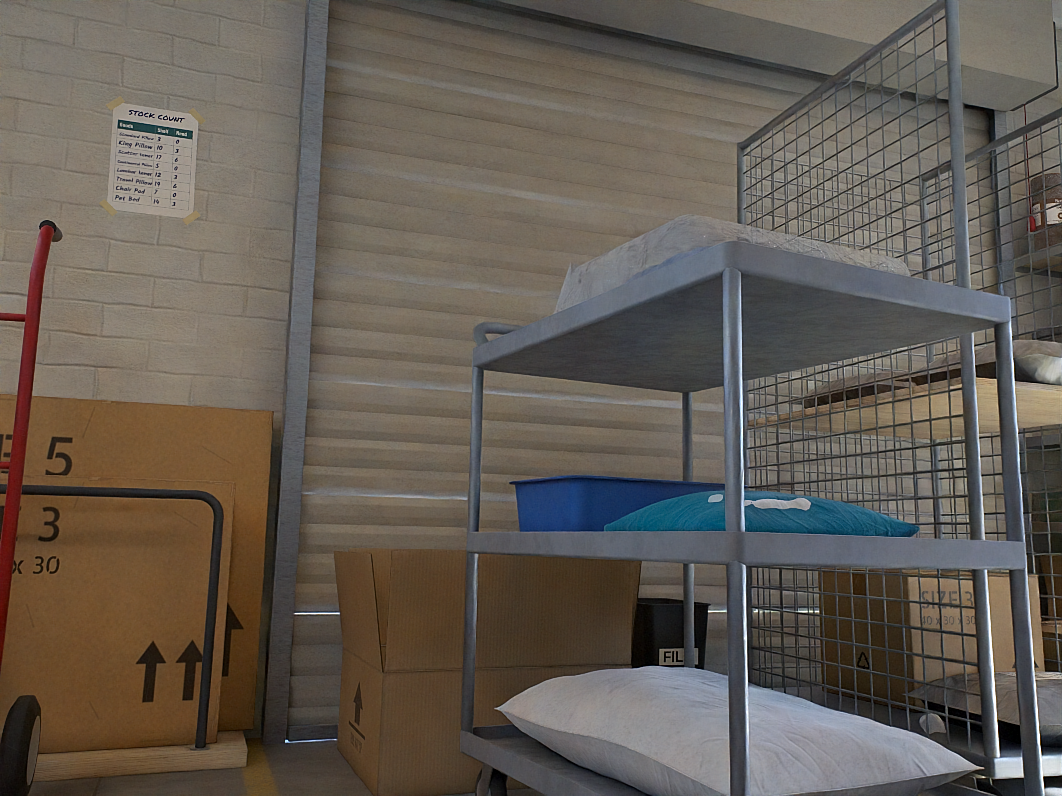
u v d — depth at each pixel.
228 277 2.539
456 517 2.592
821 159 3.261
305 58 2.614
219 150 2.579
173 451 2.371
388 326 2.623
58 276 2.396
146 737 2.101
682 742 1.272
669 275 1.262
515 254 2.796
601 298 1.415
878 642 2.158
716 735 1.252
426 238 2.709
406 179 2.727
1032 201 3.453
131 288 2.451
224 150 2.583
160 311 2.467
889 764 1.284
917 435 2.545
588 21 2.936
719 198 3.087
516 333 1.665
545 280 2.819
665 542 1.216
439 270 2.707
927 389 1.842
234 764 2.085
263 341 2.546
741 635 1.087
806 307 1.320
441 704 1.906
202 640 2.180
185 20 2.598
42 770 1.962
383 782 1.845
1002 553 1.314
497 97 2.875
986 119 3.556
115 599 2.137
